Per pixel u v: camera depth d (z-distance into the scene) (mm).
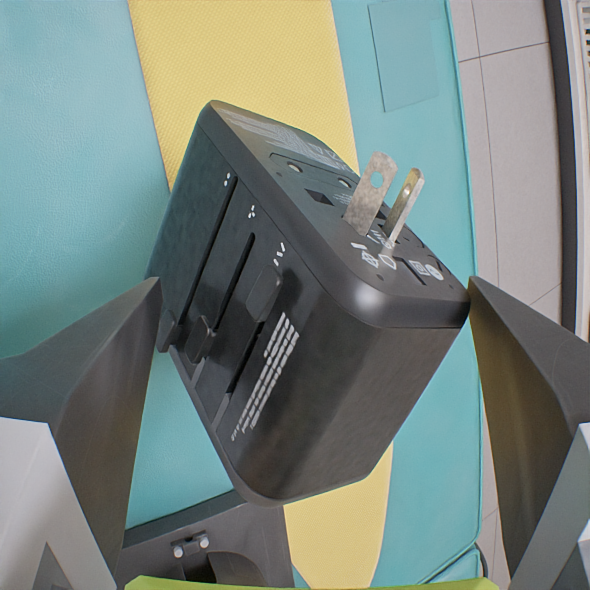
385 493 415
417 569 468
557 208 1351
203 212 128
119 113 266
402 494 426
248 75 287
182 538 327
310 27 294
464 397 427
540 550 74
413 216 358
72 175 263
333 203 120
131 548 315
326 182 131
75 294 280
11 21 228
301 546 393
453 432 433
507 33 1135
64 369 85
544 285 1402
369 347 99
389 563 446
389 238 122
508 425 95
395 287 100
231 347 117
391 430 129
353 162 327
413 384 121
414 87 332
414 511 440
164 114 274
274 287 101
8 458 64
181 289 134
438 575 498
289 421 105
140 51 260
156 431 320
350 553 419
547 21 1177
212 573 346
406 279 107
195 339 121
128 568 317
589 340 1377
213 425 121
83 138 261
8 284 262
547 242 1364
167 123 276
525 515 82
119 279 288
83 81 253
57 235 268
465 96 1127
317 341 98
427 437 420
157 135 275
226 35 276
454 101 351
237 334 116
